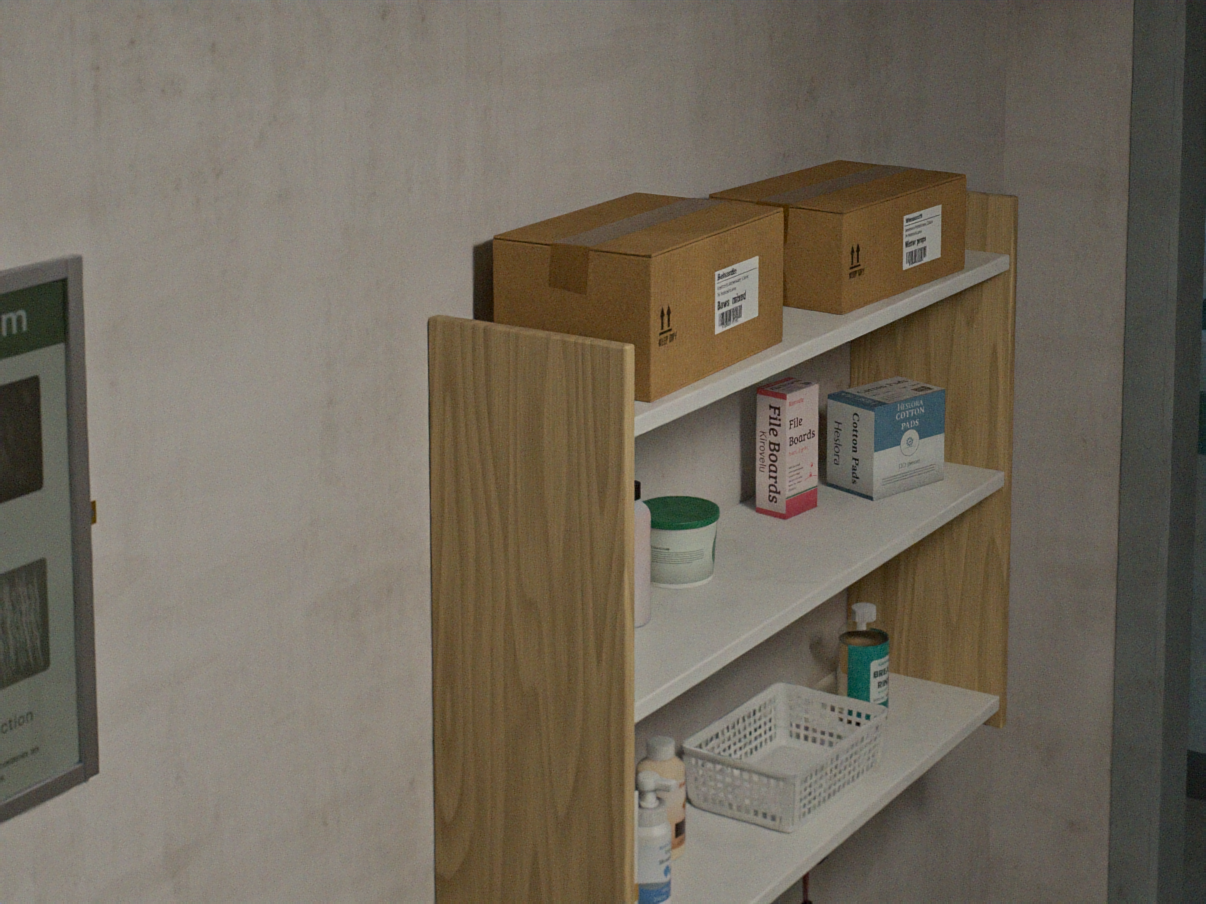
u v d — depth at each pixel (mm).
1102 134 3696
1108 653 3797
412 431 2462
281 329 2267
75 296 2010
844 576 2831
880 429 3101
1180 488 3750
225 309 2195
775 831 2865
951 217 3059
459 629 2496
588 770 2434
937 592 3322
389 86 2384
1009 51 3757
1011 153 3776
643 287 2422
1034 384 3805
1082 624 3814
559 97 2655
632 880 2439
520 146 2595
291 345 2282
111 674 2100
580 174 2704
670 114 2868
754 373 2595
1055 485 3808
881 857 3572
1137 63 3646
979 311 3238
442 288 2489
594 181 2731
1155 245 3667
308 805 2358
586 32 2693
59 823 2058
